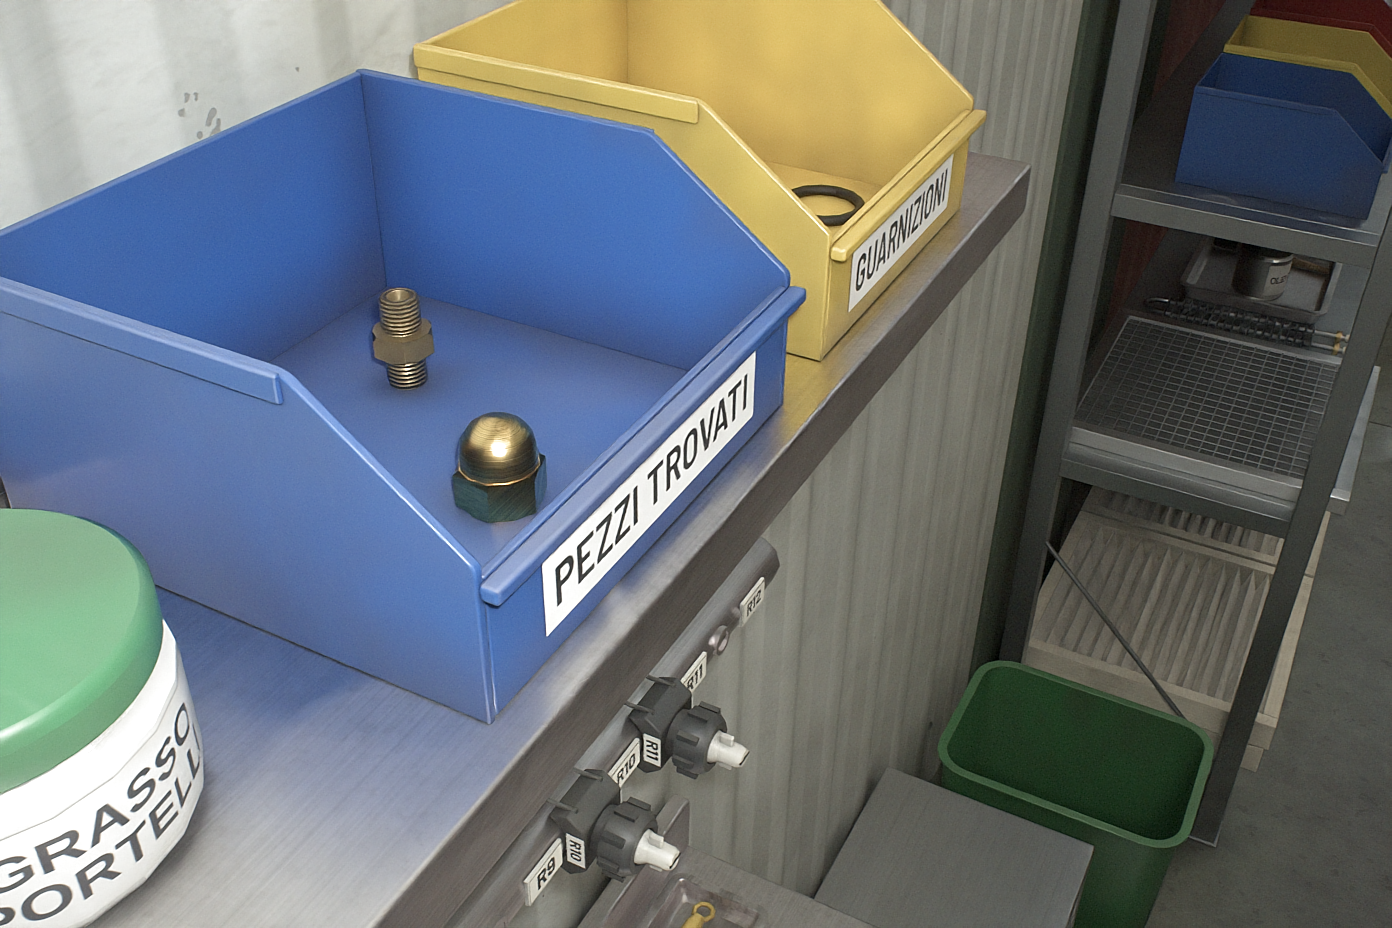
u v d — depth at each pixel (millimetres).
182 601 373
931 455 1487
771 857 1354
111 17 416
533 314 491
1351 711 2421
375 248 506
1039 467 1977
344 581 335
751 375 426
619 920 958
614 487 348
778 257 469
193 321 435
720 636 758
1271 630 1930
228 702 342
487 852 326
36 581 290
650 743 695
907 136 585
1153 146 1860
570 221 462
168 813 295
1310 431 1980
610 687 364
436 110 465
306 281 477
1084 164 1759
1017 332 1750
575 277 473
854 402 489
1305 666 2515
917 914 1529
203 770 316
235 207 438
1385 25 2031
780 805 1330
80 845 274
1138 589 2341
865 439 1243
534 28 557
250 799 316
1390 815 2227
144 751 283
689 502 411
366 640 343
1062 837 1621
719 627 762
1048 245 1699
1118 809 1916
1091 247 1777
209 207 428
